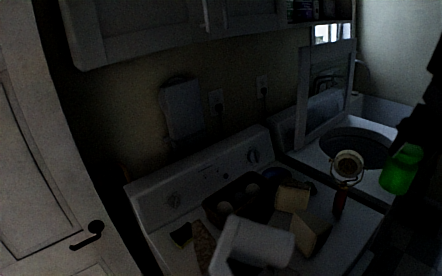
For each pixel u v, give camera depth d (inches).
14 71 20.06
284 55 50.65
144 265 43.54
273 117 46.01
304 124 43.31
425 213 60.35
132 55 20.58
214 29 24.64
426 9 46.61
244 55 43.96
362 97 74.02
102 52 18.89
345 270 22.78
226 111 45.86
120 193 37.90
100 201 31.10
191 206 35.46
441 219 57.71
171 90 34.38
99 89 30.81
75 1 16.02
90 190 29.72
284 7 29.61
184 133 38.23
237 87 45.53
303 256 25.67
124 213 39.54
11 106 21.16
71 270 31.07
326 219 29.97
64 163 26.55
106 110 32.37
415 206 63.36
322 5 42.46
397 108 65.03
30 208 25.21
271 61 48.79
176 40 22.60
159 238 31.24
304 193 29.54
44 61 21.75
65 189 27.50
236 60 43.24
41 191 25.66
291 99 57.20
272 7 28.77
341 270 22.84
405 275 46.87
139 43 20.56
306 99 40.80
